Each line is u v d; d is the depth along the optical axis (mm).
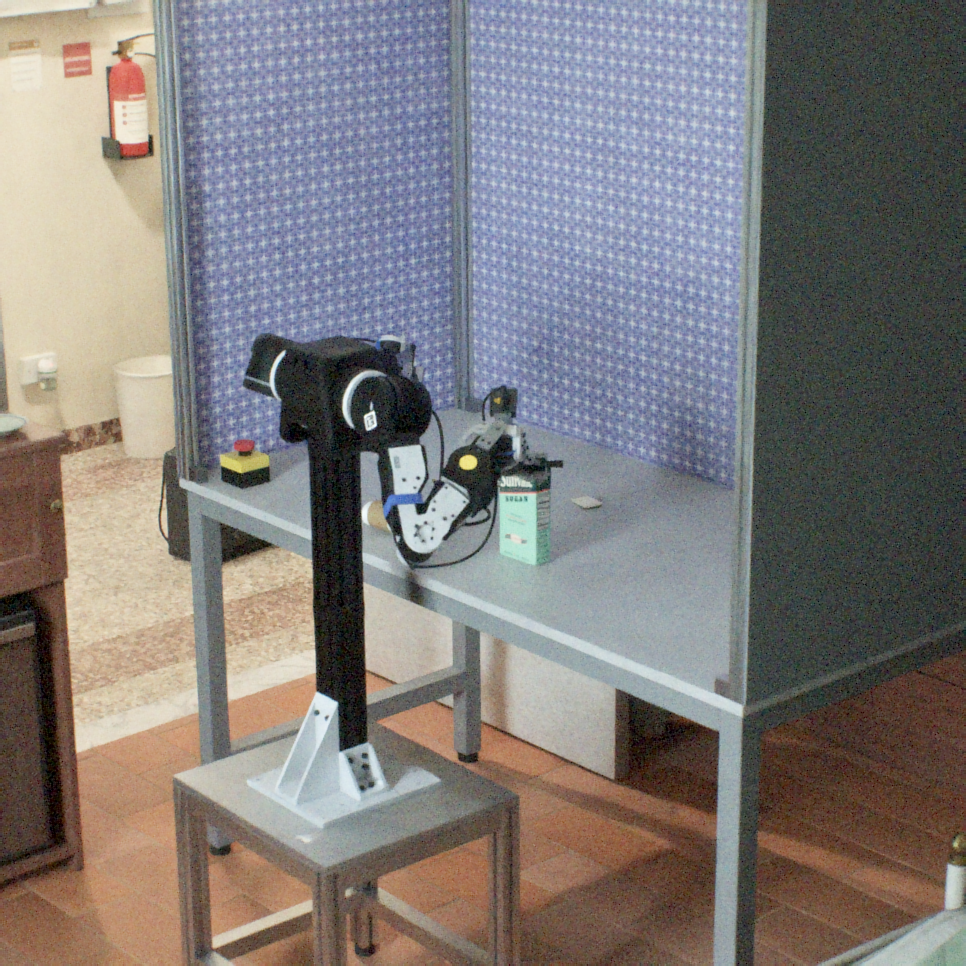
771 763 5126
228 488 4440
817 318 3335
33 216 7071
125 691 5545
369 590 5557
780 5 3131
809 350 3340
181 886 4059
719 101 4209
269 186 4487
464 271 4826
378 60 4588
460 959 4088
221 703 4640
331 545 3778
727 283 4292
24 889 4610
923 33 3340
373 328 4741
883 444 3505
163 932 4440
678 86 4279
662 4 4266
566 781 5051
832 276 3335
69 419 7328
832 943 4373
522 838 4796
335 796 3891
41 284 7145
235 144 4412
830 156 3270
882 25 3277
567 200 4575
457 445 4686
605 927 4440
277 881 4630
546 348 4717
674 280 4396
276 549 6487
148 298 7422
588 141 4493
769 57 3141
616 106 4414
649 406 4523
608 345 4575
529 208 4665
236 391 4551
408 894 4573
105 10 7058
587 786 5026
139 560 6410
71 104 7069
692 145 4284
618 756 5025
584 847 4755
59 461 4398
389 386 3574
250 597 6130
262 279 4528
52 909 4531
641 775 5079
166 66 4237
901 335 3471
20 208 7034
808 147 3235
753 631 3407
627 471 4513
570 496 4372
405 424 3587
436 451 4649
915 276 3460
